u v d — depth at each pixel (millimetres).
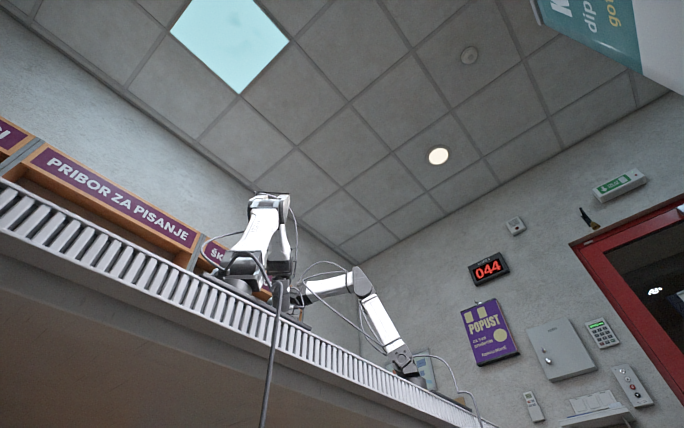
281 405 628
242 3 2075
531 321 2316
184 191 2467
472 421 736
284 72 2382
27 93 1917
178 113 2562
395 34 2238
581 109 2666
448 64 2386
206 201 2591
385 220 3438
